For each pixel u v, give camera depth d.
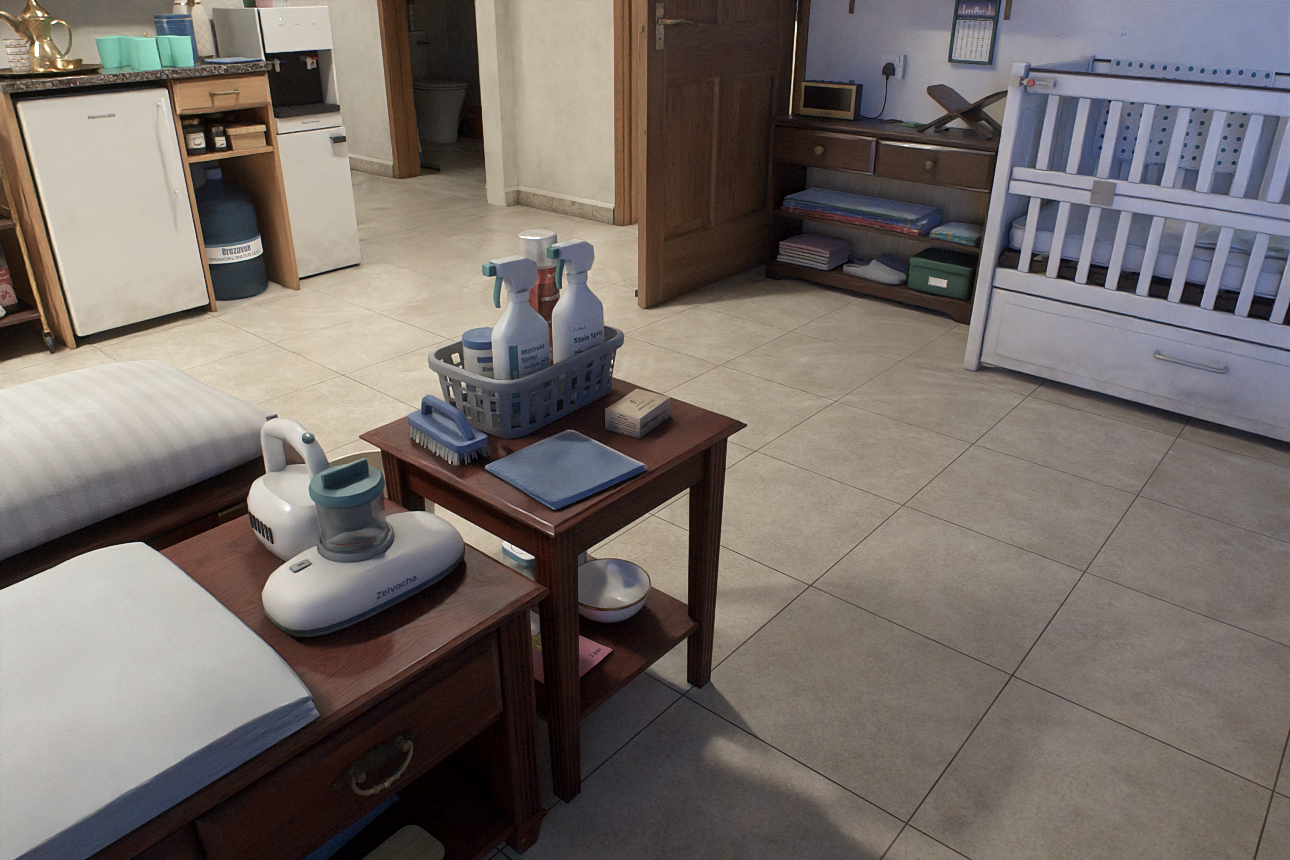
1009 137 2.645
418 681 1.030
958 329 3.327
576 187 4.813
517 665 1.159
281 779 0.910
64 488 1.171
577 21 4.438
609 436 1.366
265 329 3.279
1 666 0.911
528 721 1.210
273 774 0.905
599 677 1.431
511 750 1.200
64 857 0.749
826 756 1.481
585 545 1.245
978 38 3.252
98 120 2.935
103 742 0.819
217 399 1.393
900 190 3.623
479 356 1.383
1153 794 1.405
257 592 1.109
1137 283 2.580
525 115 4.882
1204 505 2.205
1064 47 3.089
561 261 1.368
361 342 3.164
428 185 5.607
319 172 3.734
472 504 1.293
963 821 1.363
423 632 1.045
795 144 3.564
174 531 1.283
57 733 0.828
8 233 3.141
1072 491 2.264
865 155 3.390
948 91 3.280
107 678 0.895
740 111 3.594
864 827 1.354
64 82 2.814
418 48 7.079
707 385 2.846
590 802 1.394
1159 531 2.098
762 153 3.796
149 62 3.013
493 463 1.271
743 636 1.756
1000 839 1.333
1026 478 2.323
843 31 3.584
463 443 1.263
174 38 3.060
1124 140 3.007
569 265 1.386
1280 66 2.710
